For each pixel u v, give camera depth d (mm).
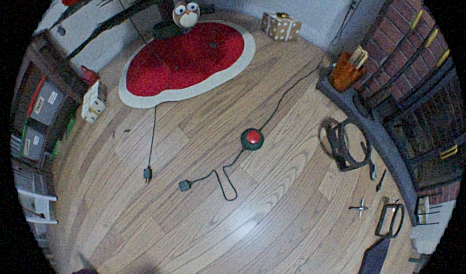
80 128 426
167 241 287
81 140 398
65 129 424
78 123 440
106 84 541
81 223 225
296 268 251
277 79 508
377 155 386
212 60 536
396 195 295
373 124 389
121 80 534
